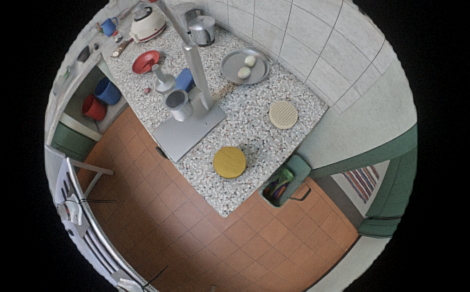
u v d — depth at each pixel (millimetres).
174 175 1442
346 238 1210
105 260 540
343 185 1362
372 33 209
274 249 1250
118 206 1368
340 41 358
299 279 1128
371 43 249
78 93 1293
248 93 658
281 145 604
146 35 717
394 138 384
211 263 1231
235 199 563
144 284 541
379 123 439
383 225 802
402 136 323
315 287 971
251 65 669
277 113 608
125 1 845
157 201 1385
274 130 618
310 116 628
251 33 656
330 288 740
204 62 705
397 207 701
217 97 657
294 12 399
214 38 724
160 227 1323
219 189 573
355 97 475
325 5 278
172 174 1444
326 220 1289
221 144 611
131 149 1512
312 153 1080
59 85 689
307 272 1146
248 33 670
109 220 1323
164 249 1265
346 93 503
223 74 661
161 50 743
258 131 619
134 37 694
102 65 976
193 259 1242
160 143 606
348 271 790
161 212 1360
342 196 1335
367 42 263
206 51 723
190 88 667
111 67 746
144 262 1212
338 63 437
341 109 584
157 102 663
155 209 1366
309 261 1185
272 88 662
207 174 586
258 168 586
